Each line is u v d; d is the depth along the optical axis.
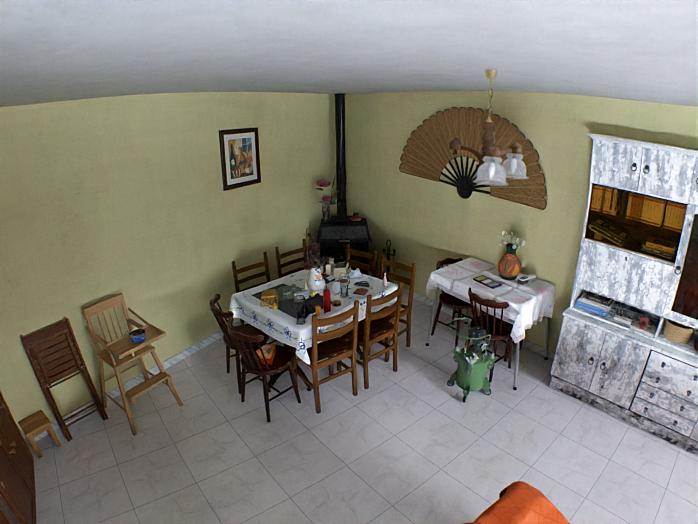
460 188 4.083
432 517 2.152
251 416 3.045
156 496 2.246
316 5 0.837
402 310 3.749
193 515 2.141
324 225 4.886
